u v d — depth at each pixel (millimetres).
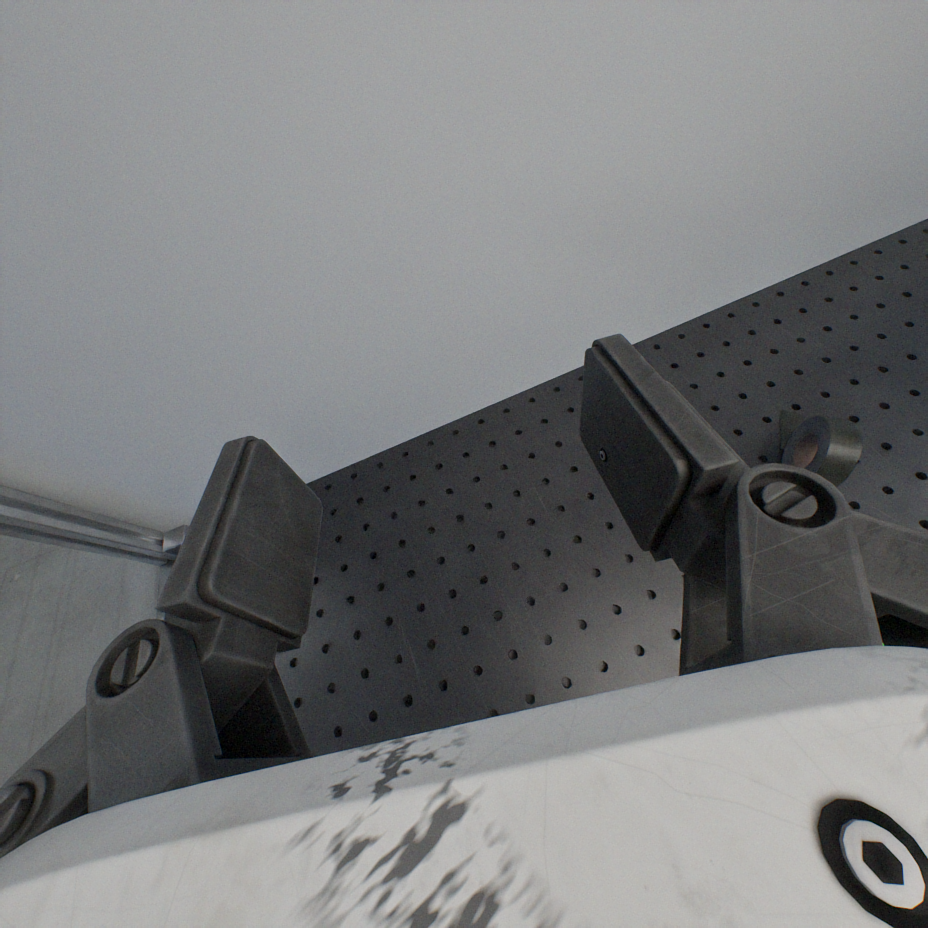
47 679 1518
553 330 542
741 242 532
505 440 605
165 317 337
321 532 589
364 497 604
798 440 481
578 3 264
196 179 268
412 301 416
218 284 330
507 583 500
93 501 492
